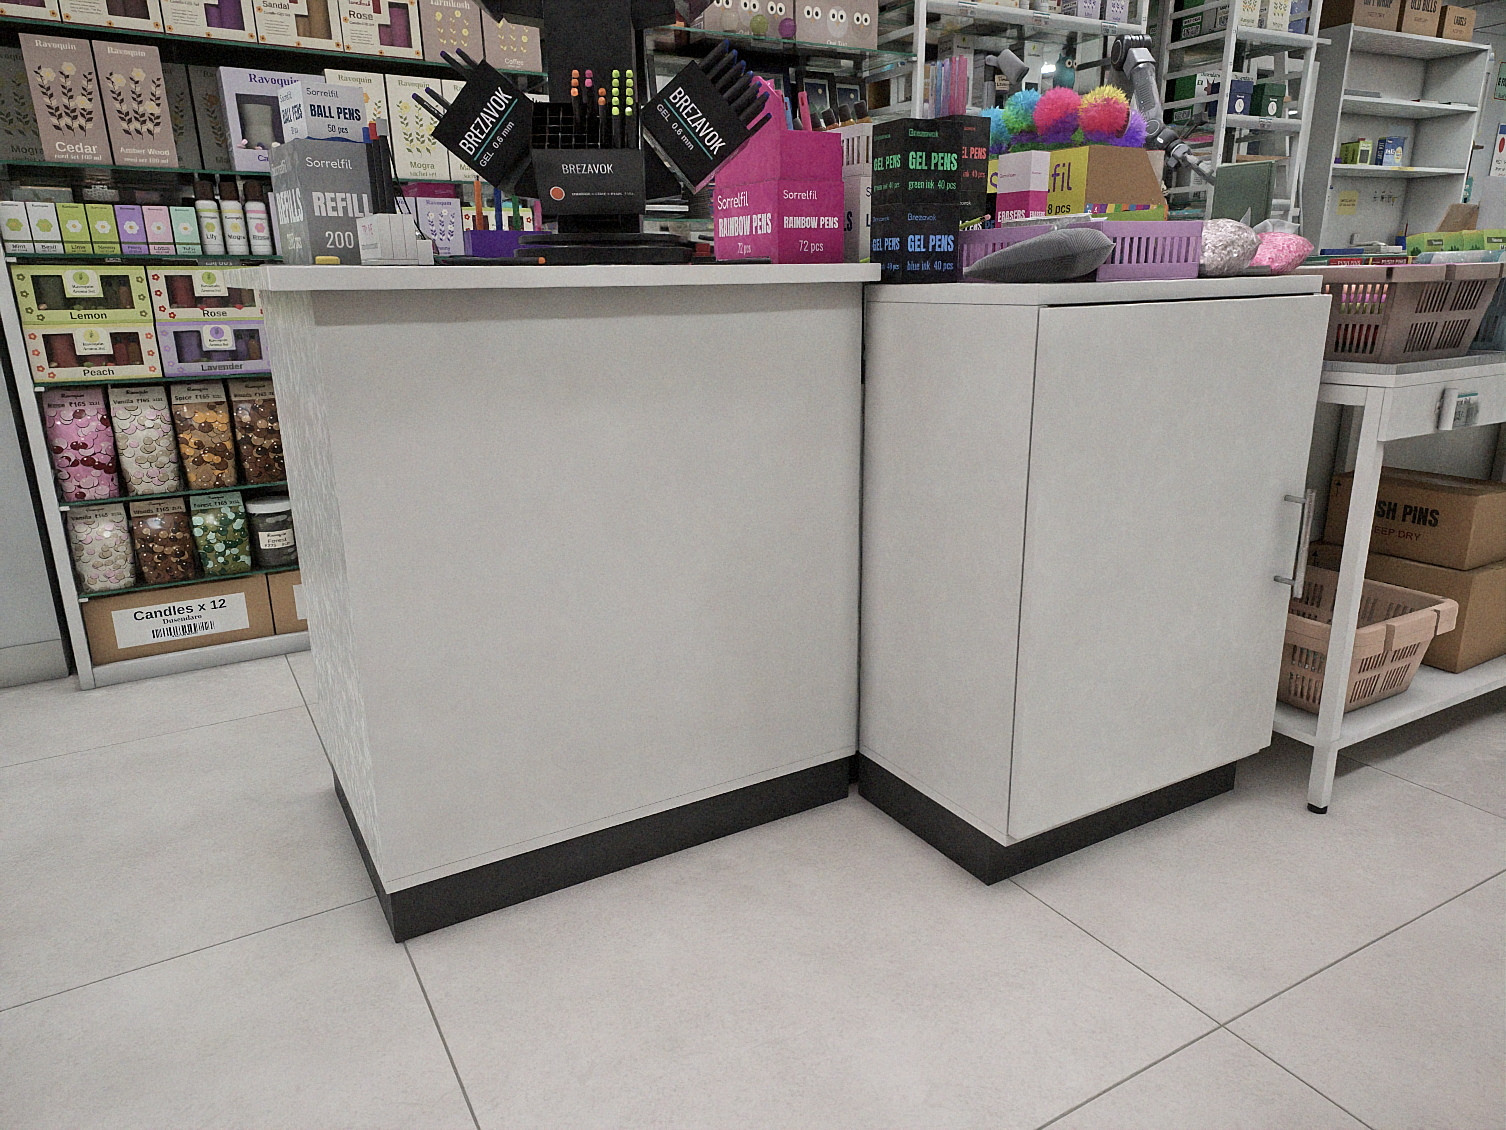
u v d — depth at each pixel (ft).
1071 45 11.814
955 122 4.753
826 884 4.931
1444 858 5.119
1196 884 4.908
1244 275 4.939
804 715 5.425
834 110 10.085
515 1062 3.860
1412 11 16.560
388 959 4.451
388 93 7.572
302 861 5.207
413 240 3.928
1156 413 4.503
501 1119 3.606
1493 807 5.592
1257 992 4.188
